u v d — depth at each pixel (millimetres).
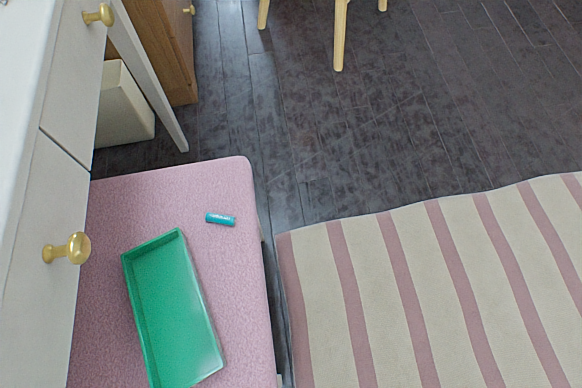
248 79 1305
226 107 1248
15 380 286
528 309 943
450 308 944
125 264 519
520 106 1249
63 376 343
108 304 525
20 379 291
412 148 1172
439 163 1147
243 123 1217
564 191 1097
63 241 373
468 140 1186
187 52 1154
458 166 1142
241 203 597
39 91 342
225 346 500
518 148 1172
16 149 303
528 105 1251
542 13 1463
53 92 393
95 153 1166
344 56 1356
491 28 1424
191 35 1312
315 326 925
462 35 1407
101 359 492
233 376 483
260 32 1415
